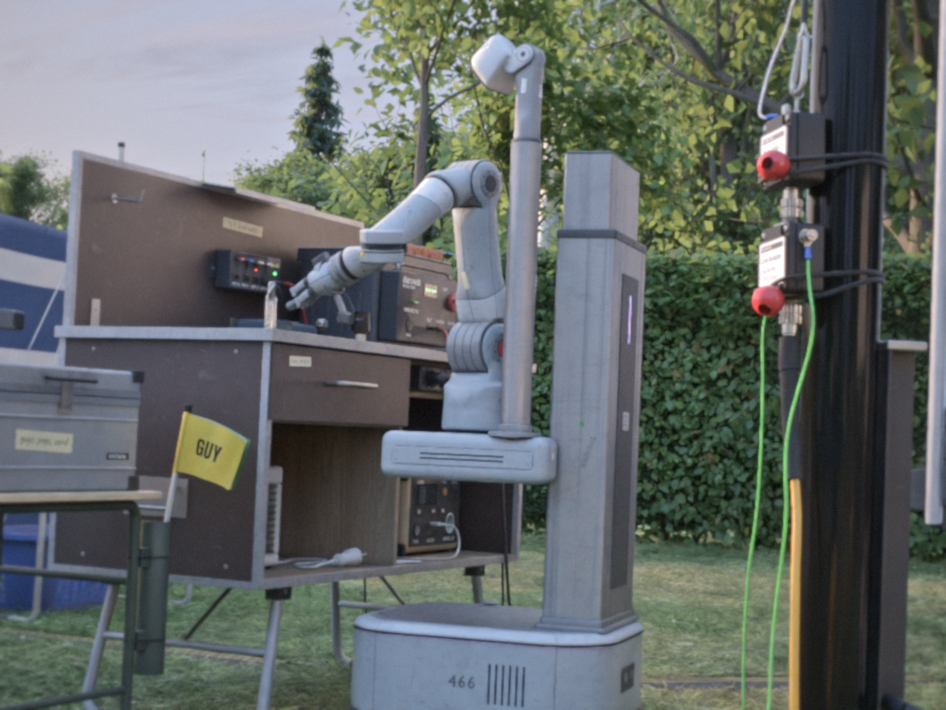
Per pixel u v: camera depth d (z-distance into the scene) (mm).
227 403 3033
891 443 1485
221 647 3127
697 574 7340
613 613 2986
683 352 8713
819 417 1454
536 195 2920
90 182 3257
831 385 1450
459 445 2914
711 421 8580
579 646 2835
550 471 2889
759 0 13861
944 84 4318
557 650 2829
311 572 3204
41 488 2680
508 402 2897
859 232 1454
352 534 3473
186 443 2919
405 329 3764
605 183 2949
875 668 1462
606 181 2948
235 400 3026
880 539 1466
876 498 1478
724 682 4039
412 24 9990
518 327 2900
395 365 3395
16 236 5902
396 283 3743
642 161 13788
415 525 3713
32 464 2661
